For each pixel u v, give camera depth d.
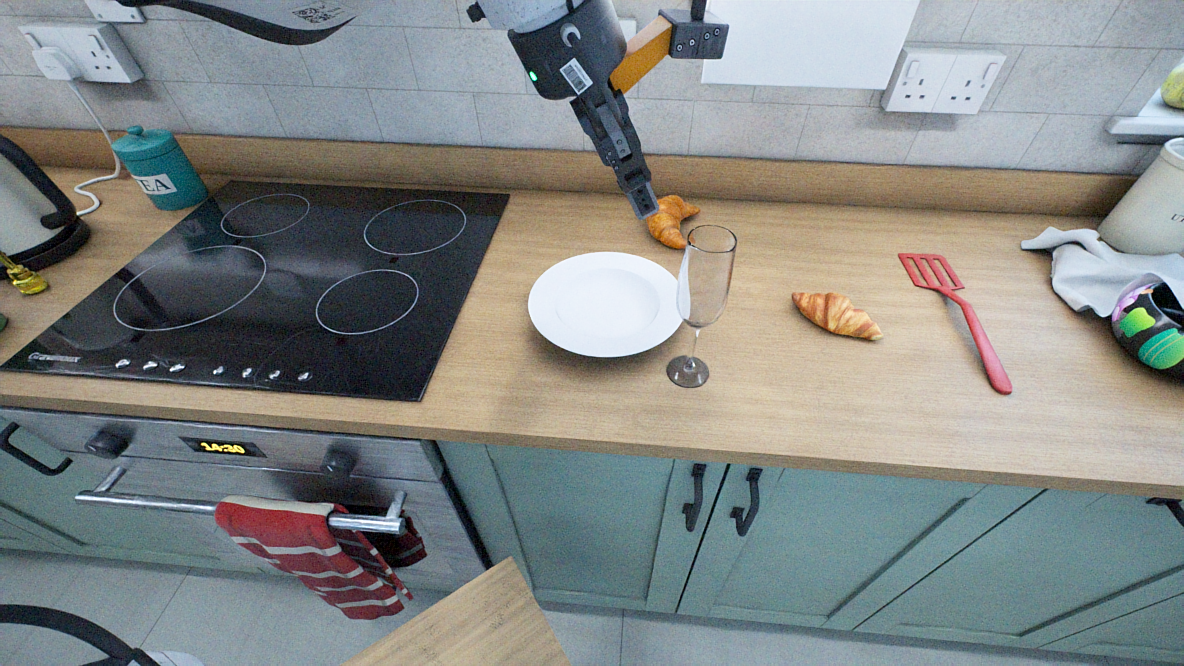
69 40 0.855
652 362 0.684
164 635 1.246
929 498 0.679
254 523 0.702
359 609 0.943
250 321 0.729
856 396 0.644
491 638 0.585
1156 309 0.652
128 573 1.349
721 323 0.738
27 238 0.802
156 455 0.726
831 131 0.885
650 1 0.767
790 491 0.699
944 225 0.922
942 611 0.996
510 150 0.953
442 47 0.841
